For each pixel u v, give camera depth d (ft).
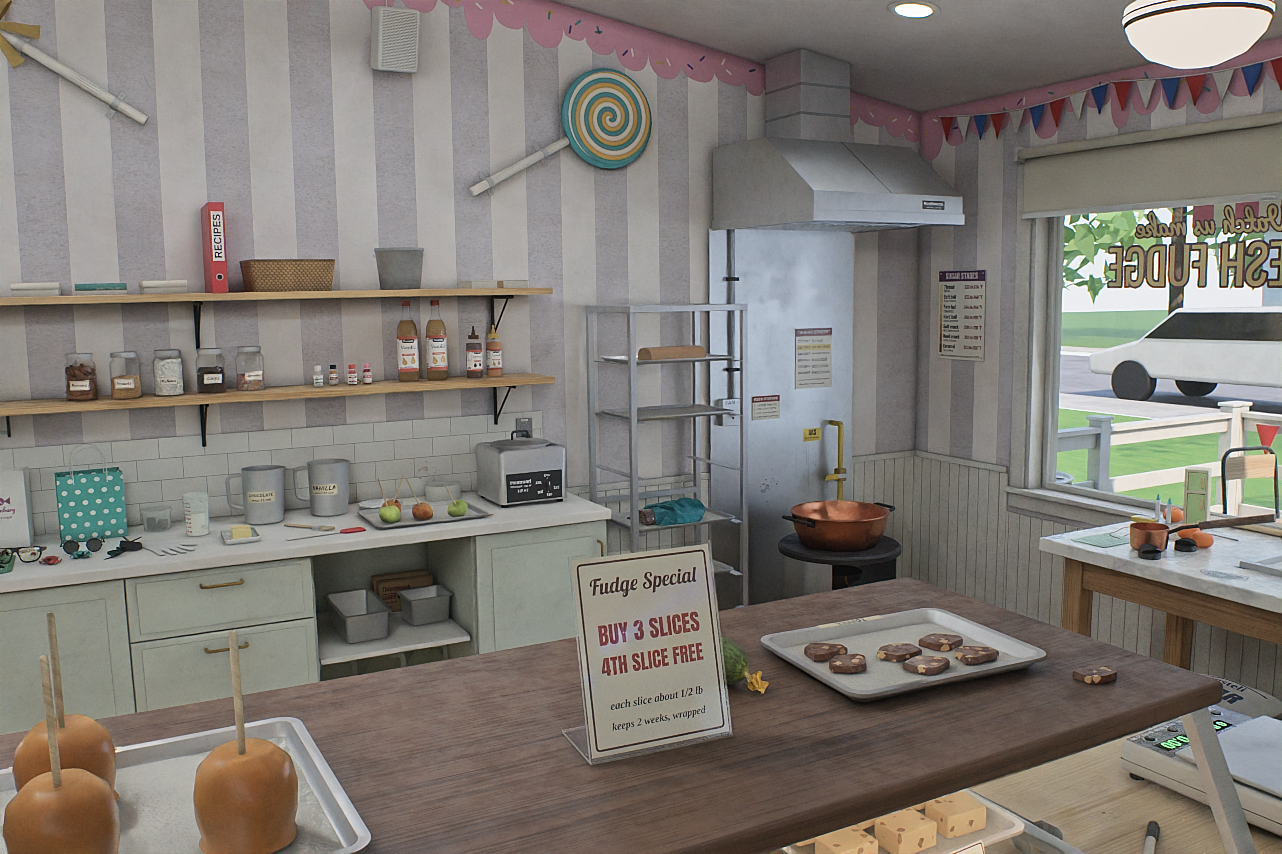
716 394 15.215
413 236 12.970
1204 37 6.852
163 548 10.583
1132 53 12.548
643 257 14.493
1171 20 6.872
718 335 15.126
